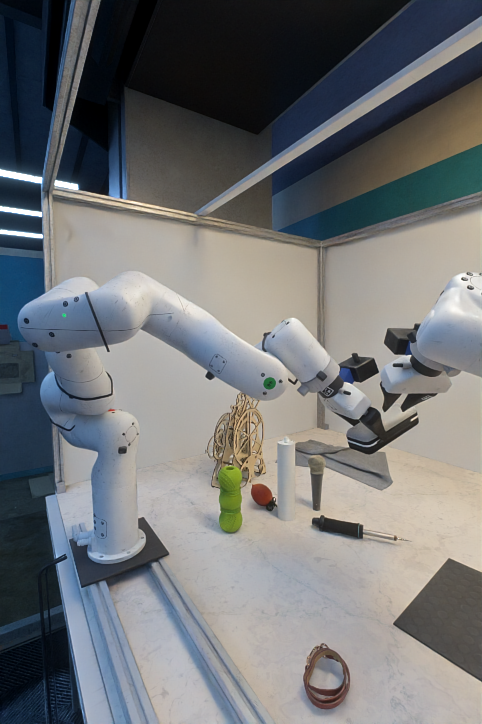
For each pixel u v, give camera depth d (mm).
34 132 5506
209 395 1453
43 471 3328
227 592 662
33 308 484
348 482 1153
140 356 1277
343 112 742
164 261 1312
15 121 5022
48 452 3344
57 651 1401
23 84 4429
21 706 1178
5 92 4565
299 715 439
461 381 1248
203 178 1640
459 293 412
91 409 658
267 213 1853
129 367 1256
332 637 557
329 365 600
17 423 3191
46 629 1515
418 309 1372
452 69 1408
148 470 1276
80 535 740
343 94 1903
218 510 978
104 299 470
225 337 531
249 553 782
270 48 1237
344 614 604
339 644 544
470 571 701
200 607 625
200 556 773
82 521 923
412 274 1386
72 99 635
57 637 1464
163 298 541
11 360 3100
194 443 1423
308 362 588
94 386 644
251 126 1716
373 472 1209
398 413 681
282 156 916
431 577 692
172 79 1386
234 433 1075
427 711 440
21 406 3203
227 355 524
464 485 1112
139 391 1281
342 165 1936
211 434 1467
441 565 728
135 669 475
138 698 439
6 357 3078
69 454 1154
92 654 532
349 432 670
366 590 661
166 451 1354
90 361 632
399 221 1391
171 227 1321
